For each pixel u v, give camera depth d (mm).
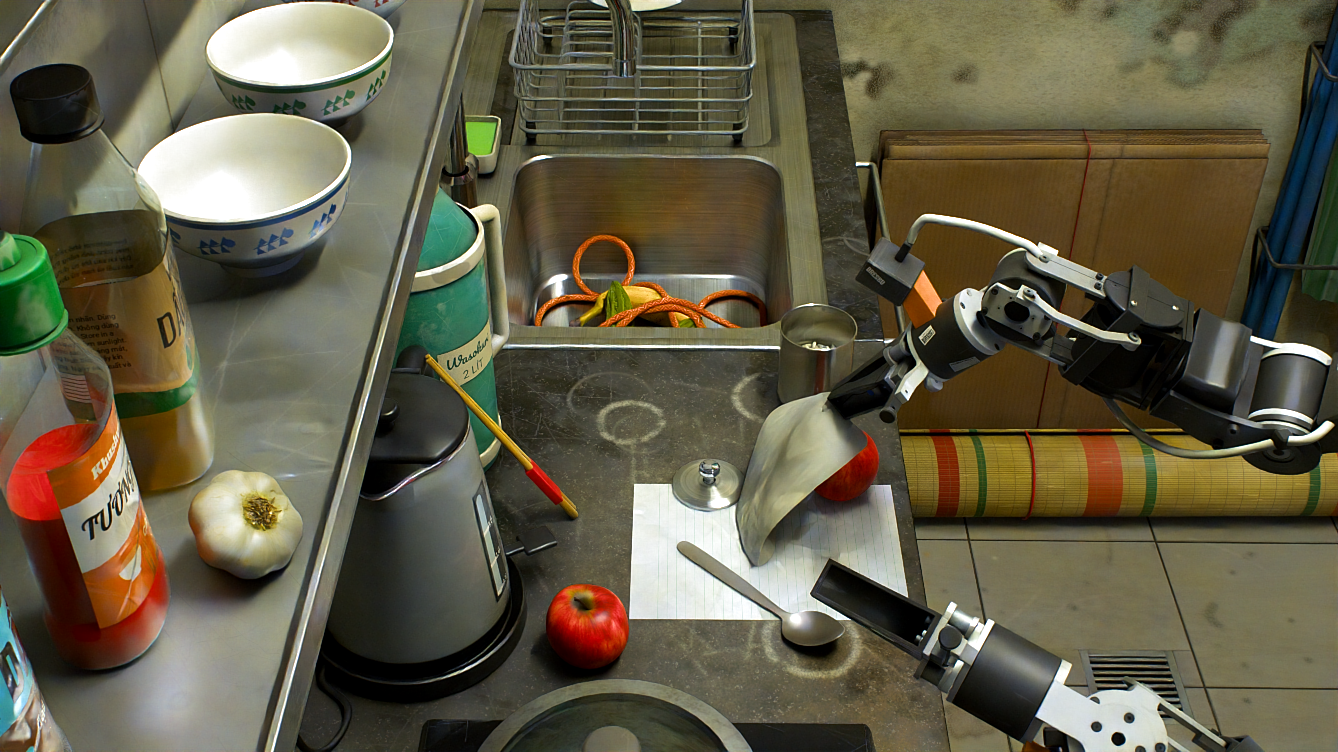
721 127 1945
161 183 851
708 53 2108
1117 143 2268
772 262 1875
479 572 1194
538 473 1332
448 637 1197
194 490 715
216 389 774
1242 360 1136
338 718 1199
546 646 1257
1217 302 2432
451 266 1260
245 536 650
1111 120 2318
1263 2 2196
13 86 606
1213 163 2273
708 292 1947
